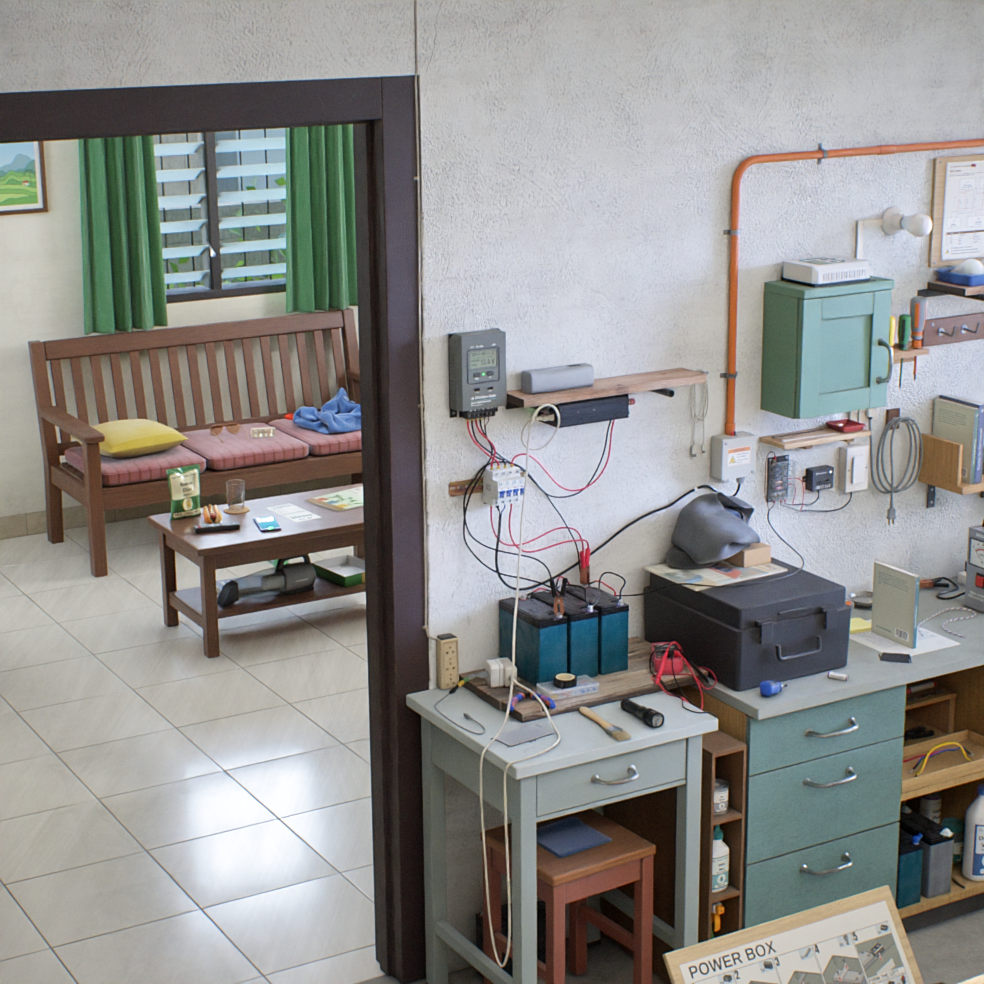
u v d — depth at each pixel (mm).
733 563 4716
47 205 8102
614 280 4497
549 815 4156
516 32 4221
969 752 4910
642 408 4620
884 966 2720
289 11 3948
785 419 4848
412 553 4396
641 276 4533
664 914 4622
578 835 4428
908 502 5124
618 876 4358
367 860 5311
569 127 4342
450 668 4478
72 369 8216
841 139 4736
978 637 4790
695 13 4441
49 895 5133
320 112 4039
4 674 6747
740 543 4627
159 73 3842
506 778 4154
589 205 4416
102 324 8261
